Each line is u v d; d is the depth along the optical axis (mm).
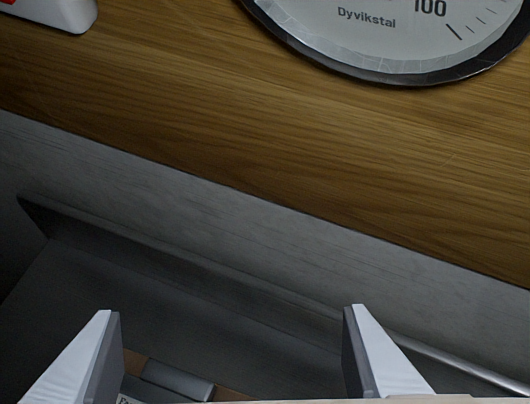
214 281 647
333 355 660
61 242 766
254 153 438
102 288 730
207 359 675
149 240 657
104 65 434
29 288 742
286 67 355
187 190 559
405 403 111
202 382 644
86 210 702
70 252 758
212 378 664
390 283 530
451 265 468
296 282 611
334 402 111
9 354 706
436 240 425
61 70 464
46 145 613
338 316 593
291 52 344
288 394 647
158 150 494
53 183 682
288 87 368
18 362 700
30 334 714
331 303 613
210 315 698
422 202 399
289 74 359
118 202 646
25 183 717
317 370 655
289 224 526
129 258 704
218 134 439
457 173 363
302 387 648
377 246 493
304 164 422
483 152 341
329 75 345
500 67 294
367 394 146
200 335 688
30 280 747
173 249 648
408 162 374
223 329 688
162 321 701
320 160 411
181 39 377
